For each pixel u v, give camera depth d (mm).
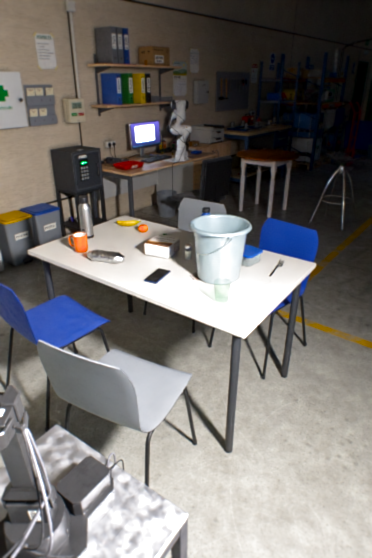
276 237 2556
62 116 4140
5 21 3442
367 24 10489
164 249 2113
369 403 2192
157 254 2145
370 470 1813
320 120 7586
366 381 2353
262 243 2636
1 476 1003
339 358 2550
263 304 1705
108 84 4315
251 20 6311
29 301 3213
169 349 2642
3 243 3765
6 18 3442
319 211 5398
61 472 1014
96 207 4661
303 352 2608
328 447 1930
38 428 2039
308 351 2618
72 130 4282
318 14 8091
